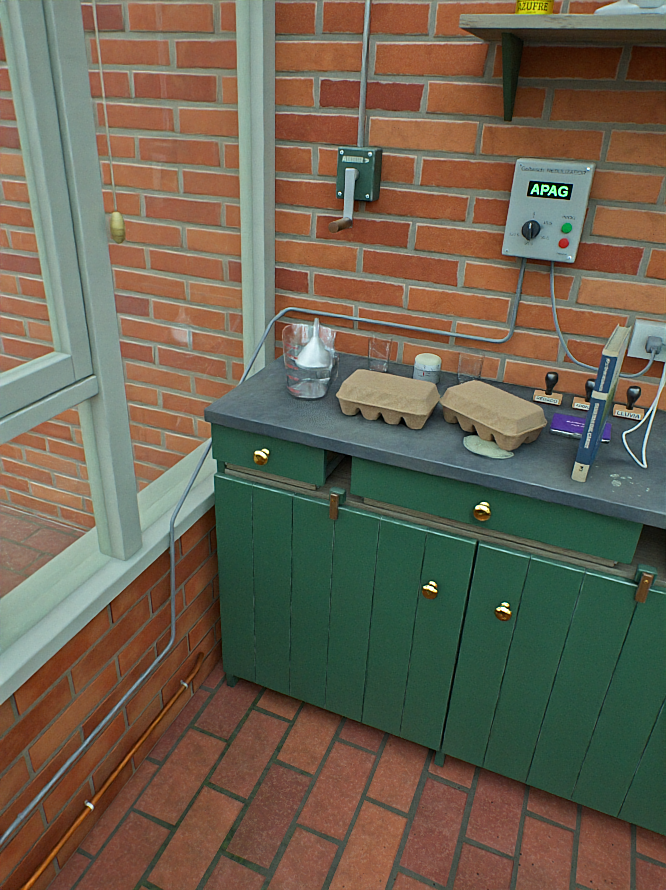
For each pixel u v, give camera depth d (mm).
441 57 1340
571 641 1288
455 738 1525
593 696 1324
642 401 1473
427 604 1389
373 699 1577
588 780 1423
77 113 976
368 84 1415
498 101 1334
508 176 1385
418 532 1320
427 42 1340
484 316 1530
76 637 1240
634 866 1424
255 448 1390
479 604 1337
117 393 1202
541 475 1183
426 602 1388
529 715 1410
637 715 1302
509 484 1174
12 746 1140
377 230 1541
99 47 958
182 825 1462
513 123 1342
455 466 1202
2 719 1099
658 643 1216
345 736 1683
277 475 1422
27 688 1143
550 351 1505
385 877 1381
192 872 1375
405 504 1303
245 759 1614
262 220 1576
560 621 1279
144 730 1563
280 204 1609
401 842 1449
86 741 1293
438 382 1557
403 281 1572
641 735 1319
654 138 1259
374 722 1610
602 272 1396
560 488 1145
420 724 1551
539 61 1277
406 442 1276
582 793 1446
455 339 1579
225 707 1747
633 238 1343
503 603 1309
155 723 1545
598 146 1301
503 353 1550
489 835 1470
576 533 1186
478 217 1444
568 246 1341
